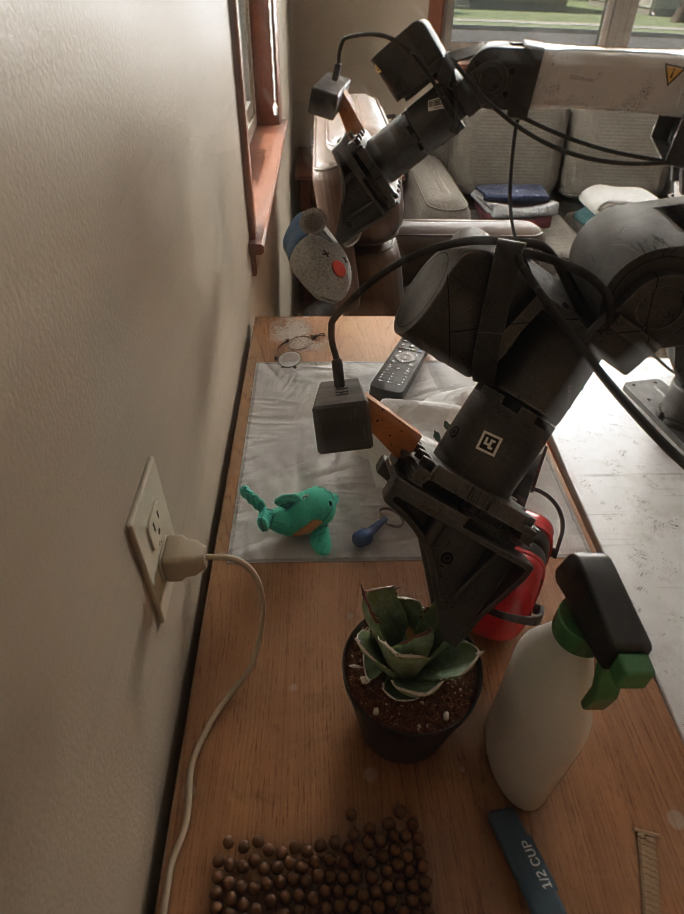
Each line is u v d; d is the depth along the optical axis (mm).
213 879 391
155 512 420
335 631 552
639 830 424
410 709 408
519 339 343
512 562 362
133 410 393
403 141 664
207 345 648
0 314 229
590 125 2436
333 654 533
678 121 644
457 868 407
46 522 267
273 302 1528
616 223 310
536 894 374
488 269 303
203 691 504
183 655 521
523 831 413
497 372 348
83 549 308
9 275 236
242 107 891
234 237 854
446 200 2111
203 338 627
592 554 335
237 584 590
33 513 255
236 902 390
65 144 288
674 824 430
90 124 320
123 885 355
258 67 1630
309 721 486
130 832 371
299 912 377
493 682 515
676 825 429
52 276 275
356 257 1407
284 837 420
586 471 765
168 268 485
